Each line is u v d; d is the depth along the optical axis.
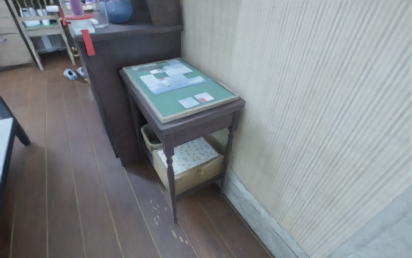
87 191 1.091
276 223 0.800
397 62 0.355
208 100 0.670
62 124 1.551
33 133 1.455
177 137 0.634
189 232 0.940
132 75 0.817
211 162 0.880
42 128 1.504
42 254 0.839
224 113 0.666
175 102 0.659
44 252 0.845
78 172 1.190
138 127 1.068
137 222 0.967
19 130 1.274
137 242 0.894
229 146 0.830
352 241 0.491
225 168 0.919
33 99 1.831
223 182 0.987
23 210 0.989
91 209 1.009
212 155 0.905
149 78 0.791
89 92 1.968
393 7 0.337
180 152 0.913
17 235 0.894
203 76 0.832
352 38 0.402
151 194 1.094
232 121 0.743
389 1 0.339
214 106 0.658
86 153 1.316
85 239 0.894
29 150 1.317
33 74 2.262
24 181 1.124
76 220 0.961
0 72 2.279
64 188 1.099
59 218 0.965
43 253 0.842
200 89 0.738
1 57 2.209
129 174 1.196
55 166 1.219
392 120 0.387
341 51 0.427
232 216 1.010
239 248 0.890
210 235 0.932
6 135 1.083
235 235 0.935
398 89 0.365
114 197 1.069
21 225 0.930
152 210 1.020
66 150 1.331
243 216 1.001
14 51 2.241
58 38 2.667
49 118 1.607
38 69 2.379
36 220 0.952
